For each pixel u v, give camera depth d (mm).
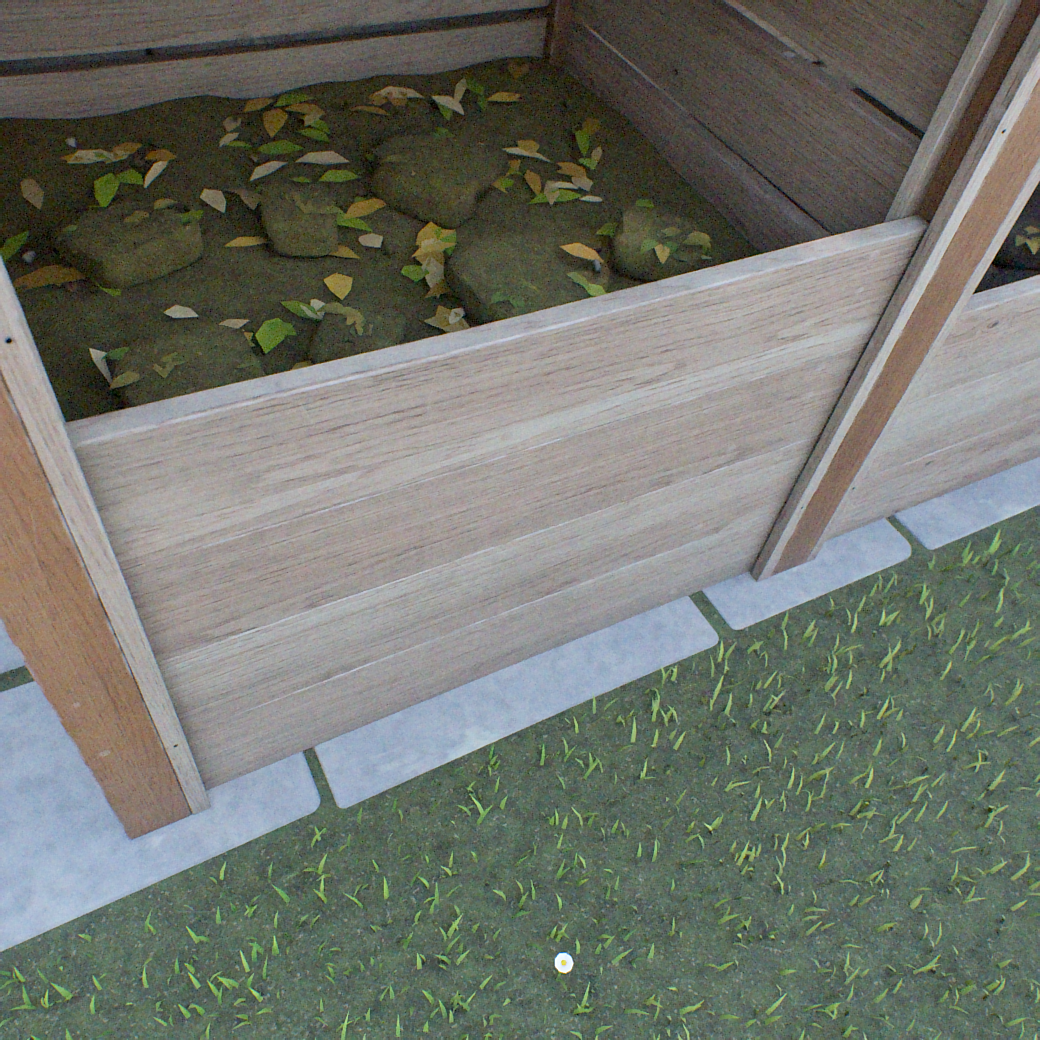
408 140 1001
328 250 929
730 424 897
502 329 666
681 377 799
